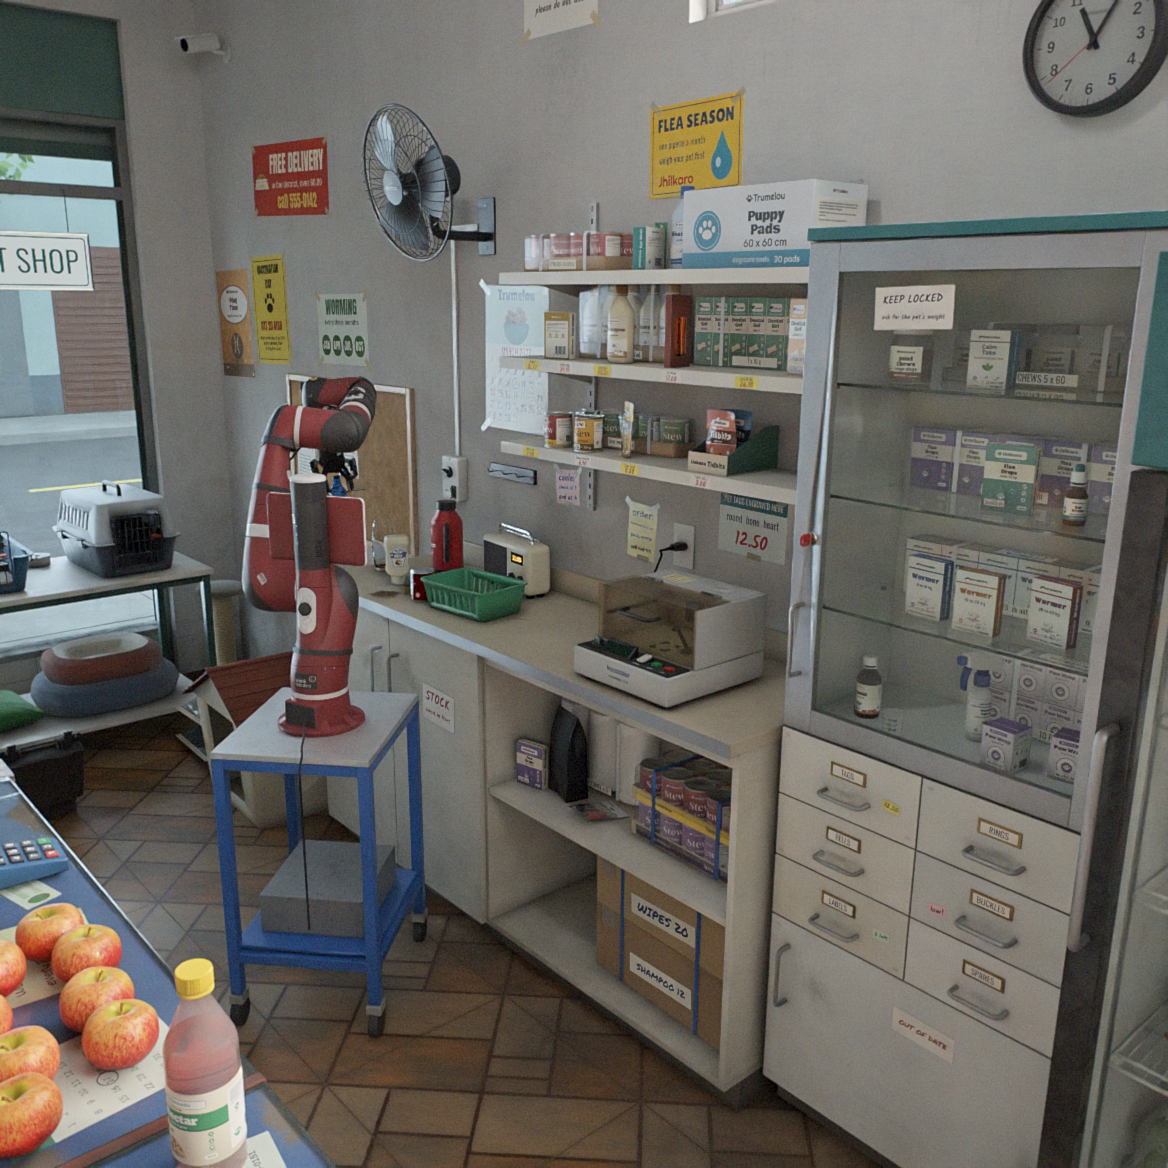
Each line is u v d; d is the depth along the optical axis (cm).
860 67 222.6
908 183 218.7
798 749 217.2
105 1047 116.3
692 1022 251.4
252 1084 116.7
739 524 266.8
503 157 312.3
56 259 427.0
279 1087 247.2
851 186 218.0
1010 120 201.3
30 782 354.0
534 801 279.4
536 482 324.1
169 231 455.4
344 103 370.9
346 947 262.6
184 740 424.5
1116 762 147.9
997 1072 194.3
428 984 284.6
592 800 280.2
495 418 334.6
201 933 306.5
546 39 291.0
